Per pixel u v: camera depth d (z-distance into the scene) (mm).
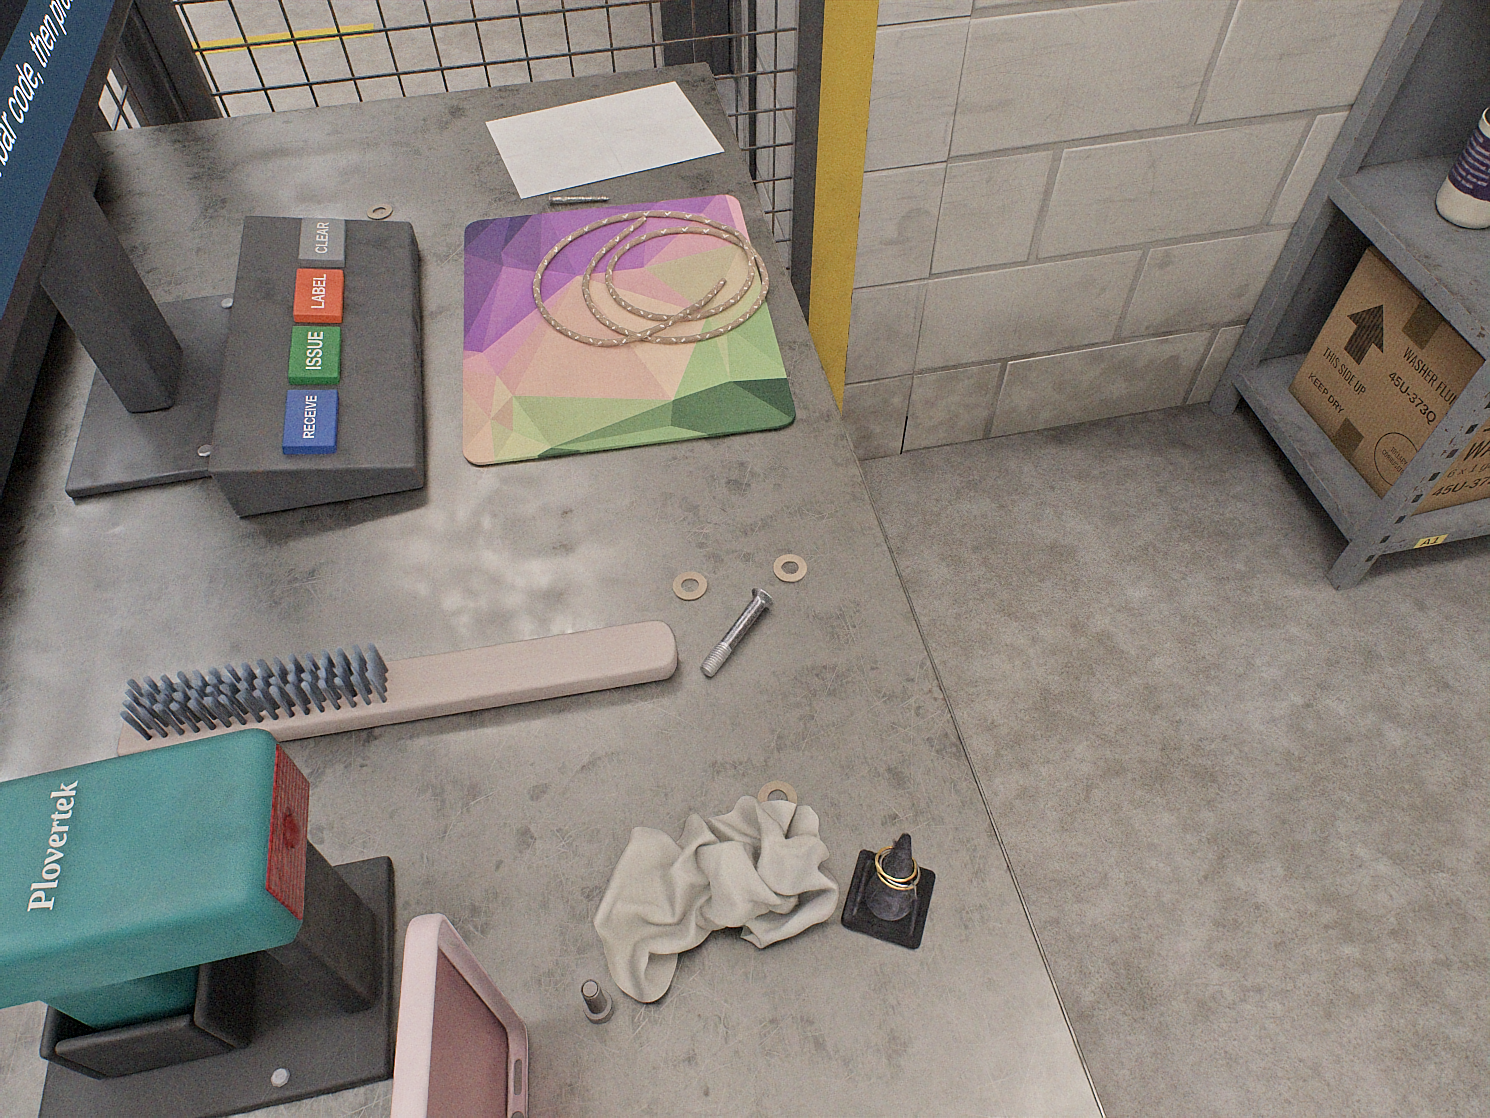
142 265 789
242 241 733
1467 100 1551
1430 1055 1307
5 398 656
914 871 461
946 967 467
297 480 618
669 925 474
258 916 326
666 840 490
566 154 874
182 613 590
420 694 539
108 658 572
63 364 721
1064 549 1807
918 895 481
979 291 1670
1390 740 1576
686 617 585
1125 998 1352
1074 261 1663
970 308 1695
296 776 367
